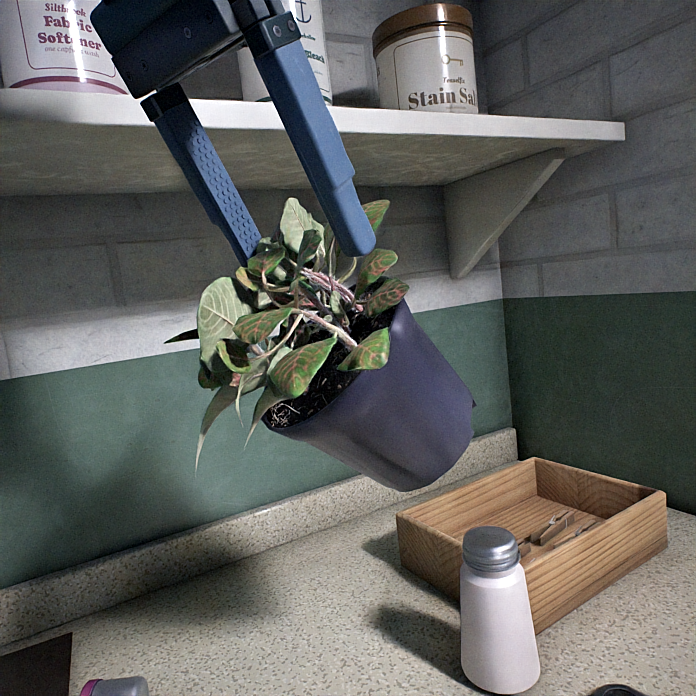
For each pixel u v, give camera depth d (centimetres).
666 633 41.5
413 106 53.9
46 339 51.6
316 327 28.9
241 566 59.4
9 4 37.1
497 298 79.6
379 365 24.5
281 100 22.7
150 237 55.6
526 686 36.9
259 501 63.2
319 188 24.6
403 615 47.5
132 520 56.4
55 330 51.9
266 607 51.1
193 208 57.5
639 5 56.1
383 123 43.1
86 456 53.9
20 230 50.0
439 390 31.0
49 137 34.5
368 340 25.8
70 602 52.4
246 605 51.8
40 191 49.0
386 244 69.6
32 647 47.9
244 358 24.9
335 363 29.6
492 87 75.2
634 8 56.6
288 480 64.8
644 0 55.6
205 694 40.8
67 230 51.9
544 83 67.7
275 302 28.9
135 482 56.3
